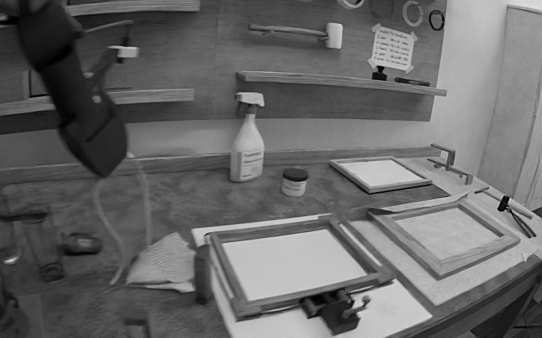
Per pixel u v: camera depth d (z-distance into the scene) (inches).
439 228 35.47
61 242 24.31
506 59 58.08
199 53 38.97
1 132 32.66
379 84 44.96
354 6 39.93
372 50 46.94
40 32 12.24
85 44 33.30
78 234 25.31
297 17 41.21
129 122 39.23
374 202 40.23
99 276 23.81
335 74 46.51
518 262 29.36
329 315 21.38
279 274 26.71
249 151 40.61
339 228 32.33
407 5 44.69
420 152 57.21
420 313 23.04
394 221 34.86
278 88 44.47
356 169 48.15
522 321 61.73
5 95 31.23
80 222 30.03
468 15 51.43
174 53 37.88
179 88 39.88
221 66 40.62
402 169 50.05
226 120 44.51
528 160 58.00
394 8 43.84
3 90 30.87
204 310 22.52
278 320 22.10
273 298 23.03
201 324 21.26
